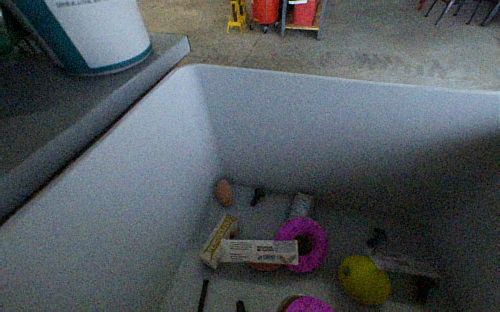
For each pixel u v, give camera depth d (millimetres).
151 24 3094
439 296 398
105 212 254
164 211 365
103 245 258
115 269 281
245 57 2317
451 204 416
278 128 402
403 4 3369
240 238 474
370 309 385
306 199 488
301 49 2418
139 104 284
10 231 176
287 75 327
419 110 313
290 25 2594
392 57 2226
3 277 177
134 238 306
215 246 419
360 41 2519
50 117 236
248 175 525
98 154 236
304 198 490
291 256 392
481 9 3038
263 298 399
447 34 2547
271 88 349
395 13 3116
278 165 472
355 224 489
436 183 396
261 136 427
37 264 197
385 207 477
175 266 424
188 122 400
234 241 412
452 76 1939
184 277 426
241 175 532
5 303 181
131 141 277
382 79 1948
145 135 299
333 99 335
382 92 308
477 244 365
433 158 361
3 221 189
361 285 348
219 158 507
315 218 501
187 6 3663
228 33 2799
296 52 2369
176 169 383
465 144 331
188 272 432
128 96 287
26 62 324
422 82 1893
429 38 2498
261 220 501
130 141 275
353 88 315
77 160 221
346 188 467
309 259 408
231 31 2844
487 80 1873
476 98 285
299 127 388
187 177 423
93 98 260
